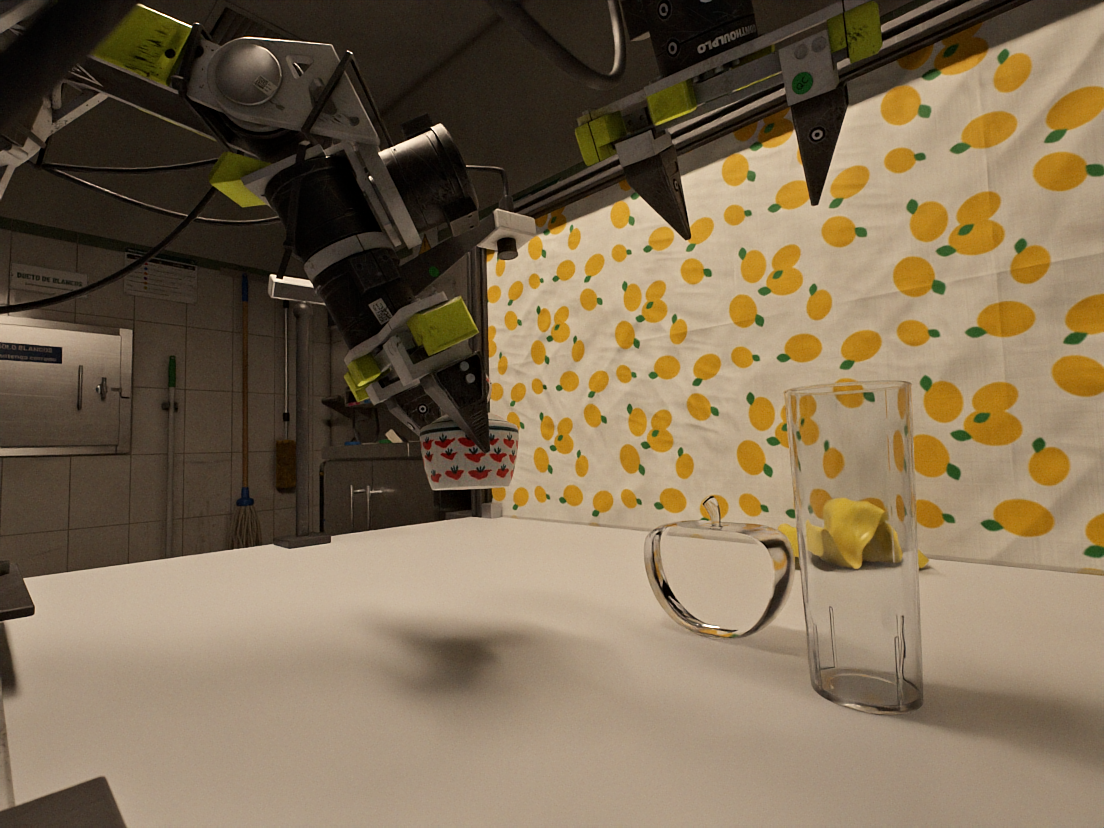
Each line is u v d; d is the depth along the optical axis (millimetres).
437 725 259
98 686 316
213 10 2134
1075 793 197
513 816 193
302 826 191
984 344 557
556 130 1983
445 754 234
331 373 3115
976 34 570
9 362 2145
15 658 366
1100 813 186
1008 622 378
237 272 2798
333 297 343
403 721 264
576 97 1922
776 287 706
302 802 205
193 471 2600
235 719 271
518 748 237
